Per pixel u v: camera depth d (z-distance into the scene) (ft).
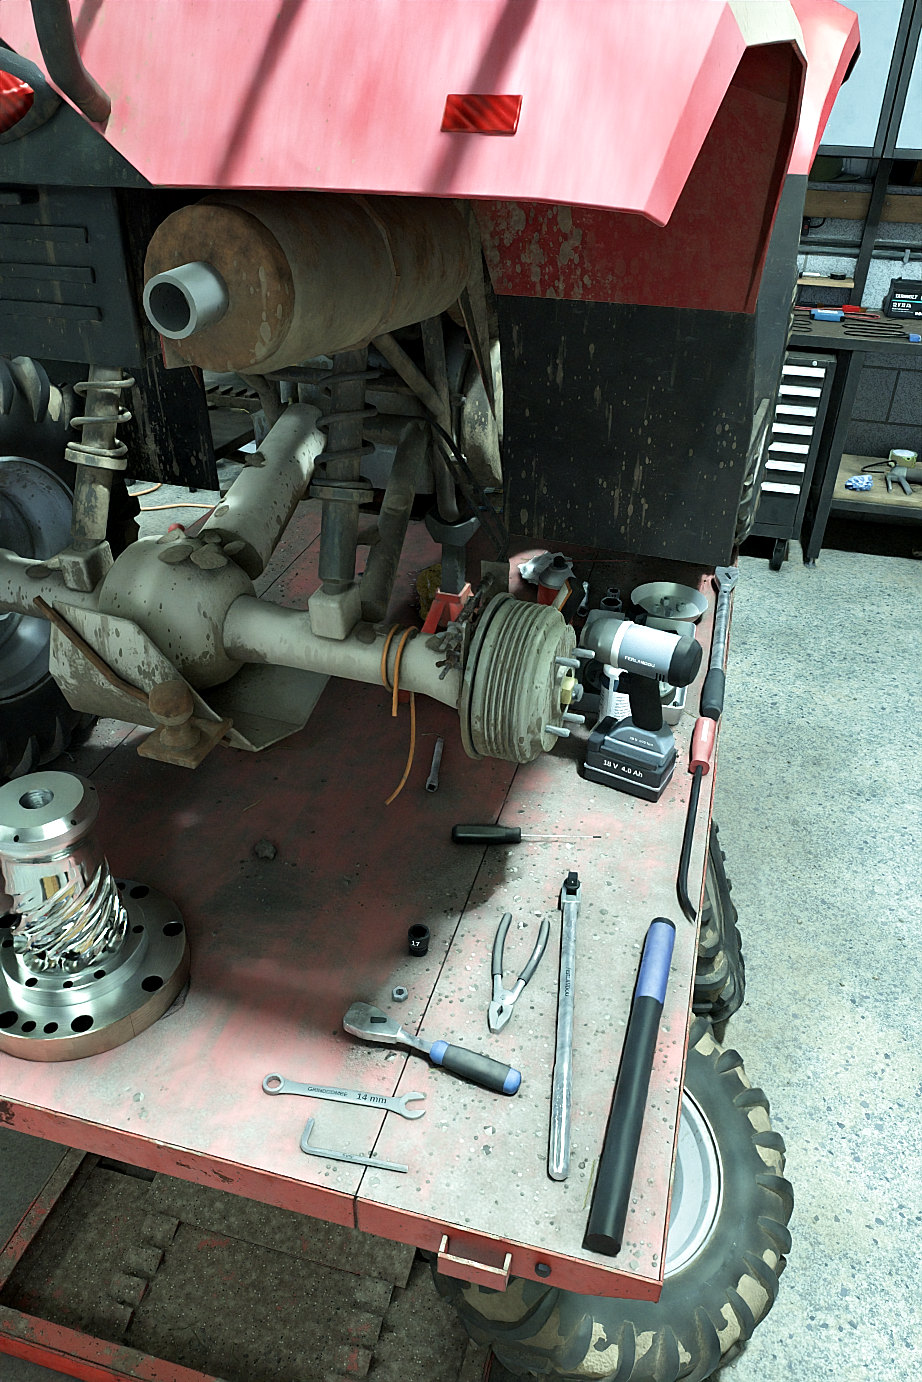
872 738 10.224
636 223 3.760
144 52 2.267
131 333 2.728
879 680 11.158
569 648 3.804
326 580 3.835
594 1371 4.644
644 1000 3.804
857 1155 6.383
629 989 3.977
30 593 4.345
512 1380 5.275
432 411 4.638
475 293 4.095
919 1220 6.035
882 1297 5.659
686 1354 4.755
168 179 2.254
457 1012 3.868
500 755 3.747
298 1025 3.804
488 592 3.917
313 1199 3.308
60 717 4.921
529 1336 4.632
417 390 4.409
